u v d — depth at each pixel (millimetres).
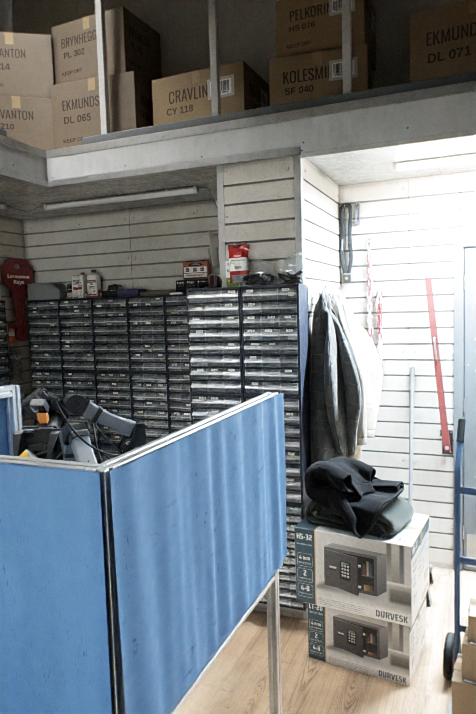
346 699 2462
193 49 3993
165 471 1169
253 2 3805
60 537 1038
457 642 2443
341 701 2451
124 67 3419
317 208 3196
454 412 3534
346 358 2928
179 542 1227
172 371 4097
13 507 1080
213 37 3088
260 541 1684
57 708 1070
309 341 3056
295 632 2980
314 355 2994
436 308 3532
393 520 2534
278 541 1826
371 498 2565
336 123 2792
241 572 1559
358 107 2745
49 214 4422
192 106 3348
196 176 3305
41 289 4463
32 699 1105
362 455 3787
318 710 2400
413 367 3599
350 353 2932
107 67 3469
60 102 3561
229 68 3235
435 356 3427
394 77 3520
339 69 2999
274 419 1790
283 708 2419
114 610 1037
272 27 3773
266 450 1753
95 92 3481
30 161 3325
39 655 1081
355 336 3304
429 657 2737
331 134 2806
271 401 1773
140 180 3364
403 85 2714
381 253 3625
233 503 1516
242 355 2942
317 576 2657
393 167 3101
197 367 3039
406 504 2729
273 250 2980
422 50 2848
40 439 1649
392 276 3612
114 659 1038
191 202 4083
